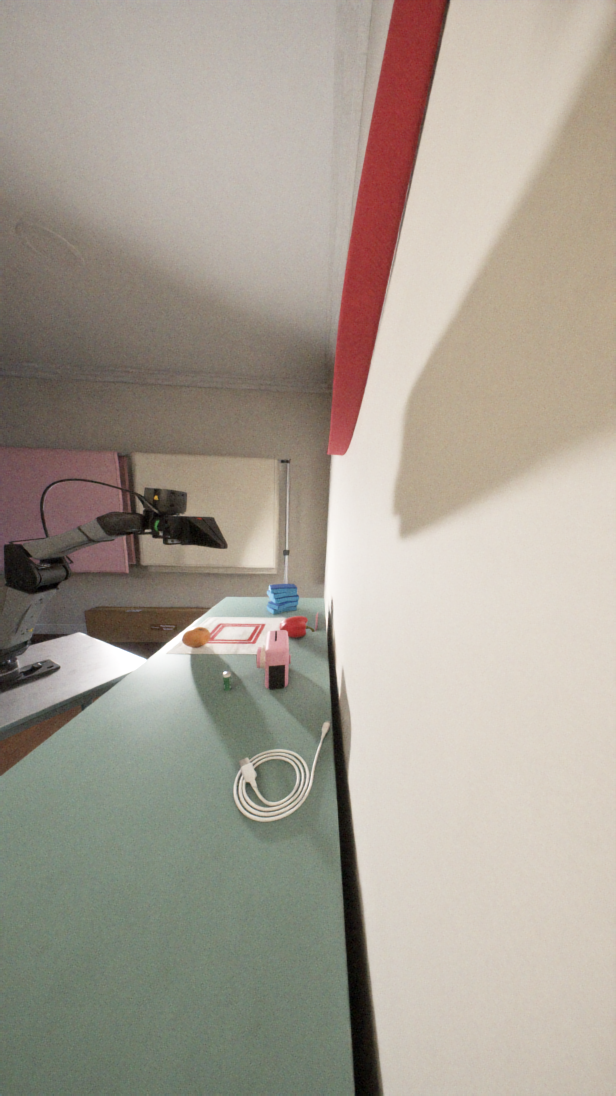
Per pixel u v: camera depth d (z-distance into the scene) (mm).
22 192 845
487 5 102
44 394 1890
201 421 1972
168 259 1049
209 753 408
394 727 179
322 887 262
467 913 91
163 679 592
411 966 135
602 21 57
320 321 1349
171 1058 177
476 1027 84
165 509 545
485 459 92
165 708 502
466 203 112
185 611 2118
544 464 67
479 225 101
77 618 2212
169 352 1638
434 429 135
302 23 544
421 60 154
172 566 1905
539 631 66
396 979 155
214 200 851
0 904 244
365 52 538
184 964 214
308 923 238
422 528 145
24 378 1865
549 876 61
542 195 71
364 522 335
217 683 583
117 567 1817
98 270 1105
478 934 85
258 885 262
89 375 1861
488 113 99
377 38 403
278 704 522
